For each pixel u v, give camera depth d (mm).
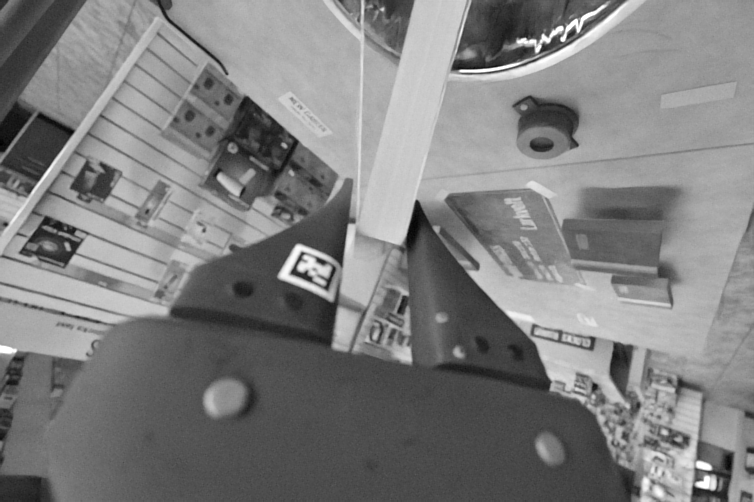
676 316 763
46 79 3209
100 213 1453
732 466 5233
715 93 293
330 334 72
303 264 81
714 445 5395
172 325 54
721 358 3501
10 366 3051
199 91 1464
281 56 450
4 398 2401
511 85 361
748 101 289
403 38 267
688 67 282
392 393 58
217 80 1512
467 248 852
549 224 596
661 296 591
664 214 461
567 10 216
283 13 383
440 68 113
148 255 1600
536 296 1005
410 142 111
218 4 406
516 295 1071
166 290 1553
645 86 310
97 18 2010
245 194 1696
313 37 399
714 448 5381
